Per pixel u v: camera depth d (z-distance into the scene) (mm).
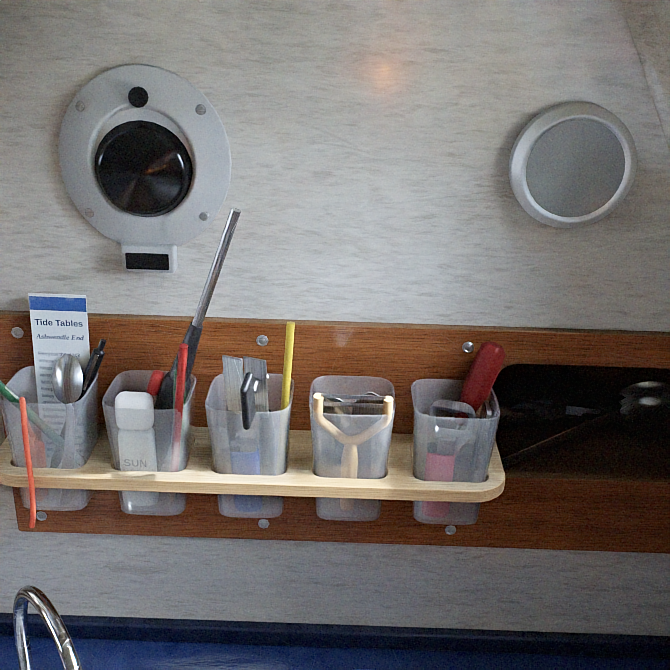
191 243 744
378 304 763
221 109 699
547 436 940
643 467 888
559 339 762
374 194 724
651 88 685
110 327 766
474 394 747
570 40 673
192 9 669
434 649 900
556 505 831
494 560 871
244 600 897
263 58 683
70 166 711
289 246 744
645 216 727
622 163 692
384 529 846
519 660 895
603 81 684
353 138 706
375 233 738
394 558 872
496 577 879
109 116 691
